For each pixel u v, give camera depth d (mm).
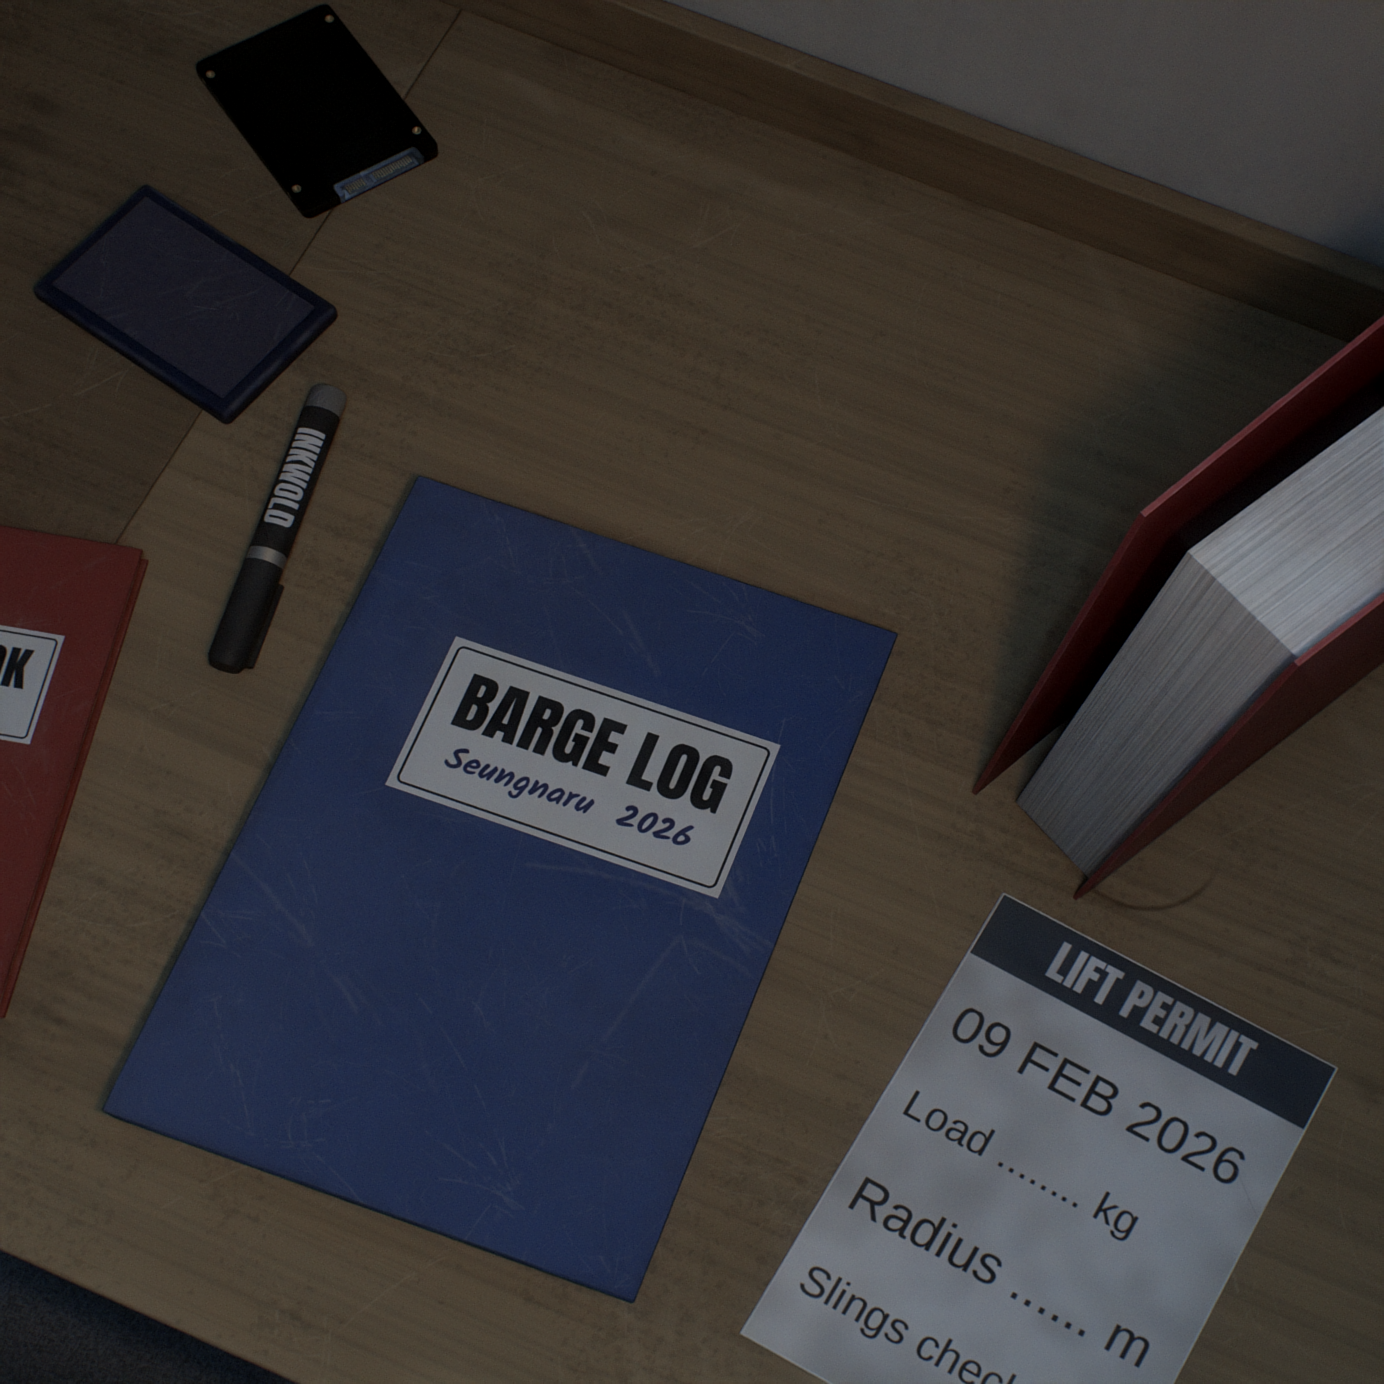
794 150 989
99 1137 820
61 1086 826
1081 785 800
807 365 950
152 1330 1048
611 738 862
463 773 854
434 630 875
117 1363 1043
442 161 979
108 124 979
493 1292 806
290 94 980
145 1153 819
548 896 838
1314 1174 834
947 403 947
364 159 970
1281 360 961
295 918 831
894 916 864
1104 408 949
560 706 866
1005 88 918
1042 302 967
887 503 928
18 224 959
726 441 935
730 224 974
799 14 929
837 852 872
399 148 973
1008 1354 803
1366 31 800
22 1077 827
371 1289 805
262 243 961
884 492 930
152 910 852
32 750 859
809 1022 847
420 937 831
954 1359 801
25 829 847
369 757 855
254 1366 1043
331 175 966
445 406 936
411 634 874
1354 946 867
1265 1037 849
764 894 842
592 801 852
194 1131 801
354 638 873
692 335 953
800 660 877
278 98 979
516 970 828
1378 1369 810
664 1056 818
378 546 911
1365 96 832
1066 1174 827
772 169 985
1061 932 861
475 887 838
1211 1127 836
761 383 946
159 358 926
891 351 955
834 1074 840
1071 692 825
